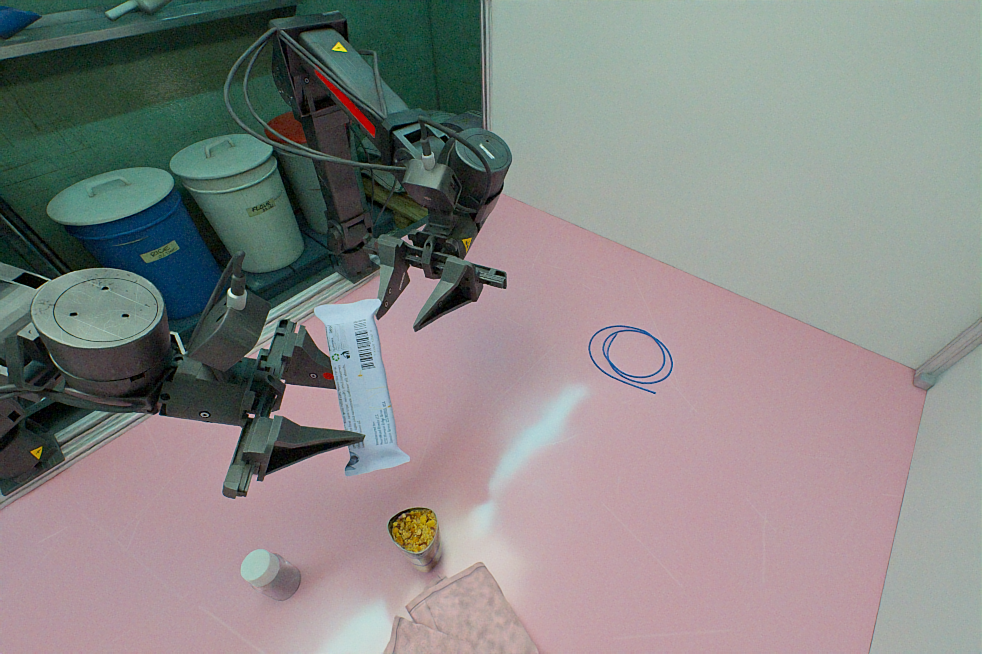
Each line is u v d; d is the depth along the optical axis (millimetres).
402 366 737
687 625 475
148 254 1552
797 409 661
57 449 611
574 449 623
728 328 782
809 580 503
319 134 630
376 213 2328
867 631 468
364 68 520
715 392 686
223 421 331
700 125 718
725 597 492
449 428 651
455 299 458
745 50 623
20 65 1387
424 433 646
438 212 438
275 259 1959
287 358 379
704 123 712
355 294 869
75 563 533
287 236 1950
